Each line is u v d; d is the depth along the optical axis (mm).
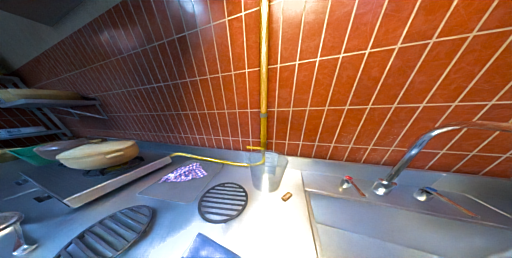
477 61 272
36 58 886
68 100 769
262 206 364
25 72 1066
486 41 255
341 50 335
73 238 280
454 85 300
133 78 659
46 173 512
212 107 582
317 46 347
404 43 293
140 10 461
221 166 622
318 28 328
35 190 487
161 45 506
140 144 958
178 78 562
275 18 347
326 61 357
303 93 421
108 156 439
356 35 312
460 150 359
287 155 579
